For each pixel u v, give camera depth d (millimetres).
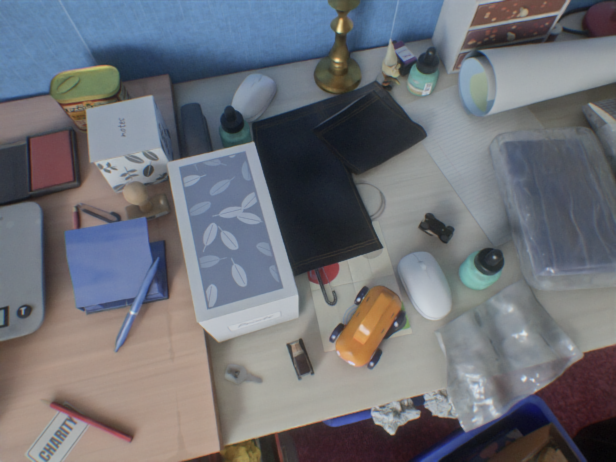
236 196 555
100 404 548
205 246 527
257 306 500
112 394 553
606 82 746
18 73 717
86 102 656
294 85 793
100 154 599
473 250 661
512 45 775
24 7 624
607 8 839
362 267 649
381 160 710
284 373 587
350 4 651
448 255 658
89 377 561
